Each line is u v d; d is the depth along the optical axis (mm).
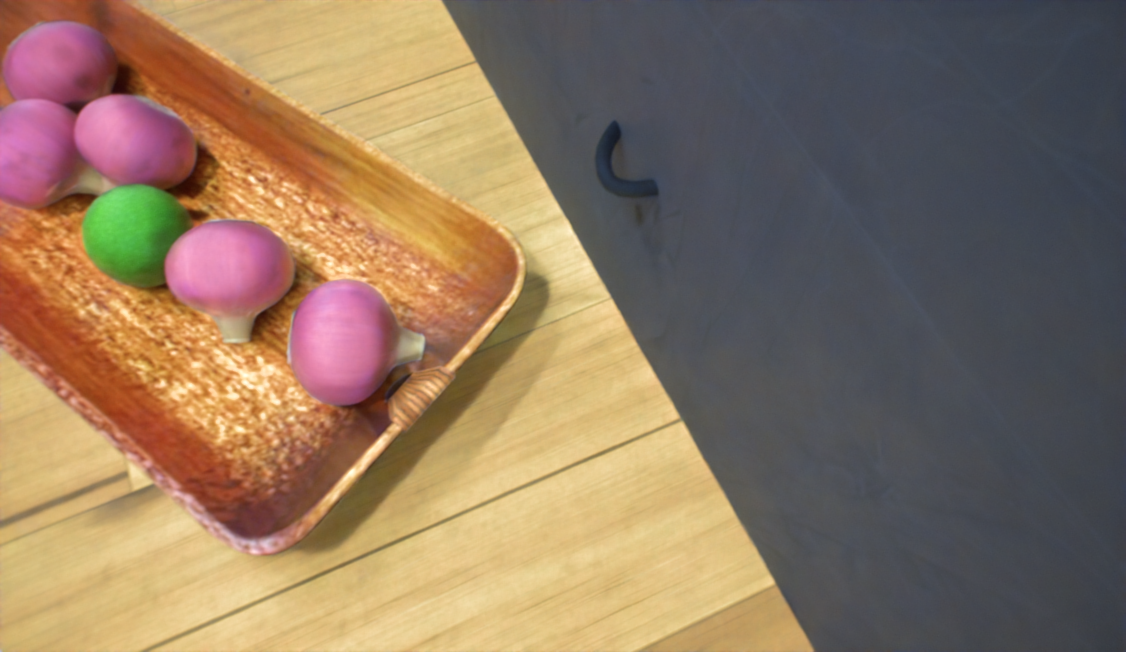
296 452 439
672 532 428
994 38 159
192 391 460
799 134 234
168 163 503
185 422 442
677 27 280
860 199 219
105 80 547
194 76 555
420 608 415
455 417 464
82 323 479
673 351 420
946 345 209
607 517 433
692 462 445
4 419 475
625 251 431
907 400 235
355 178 508
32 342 451
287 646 409
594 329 487
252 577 426
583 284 503
